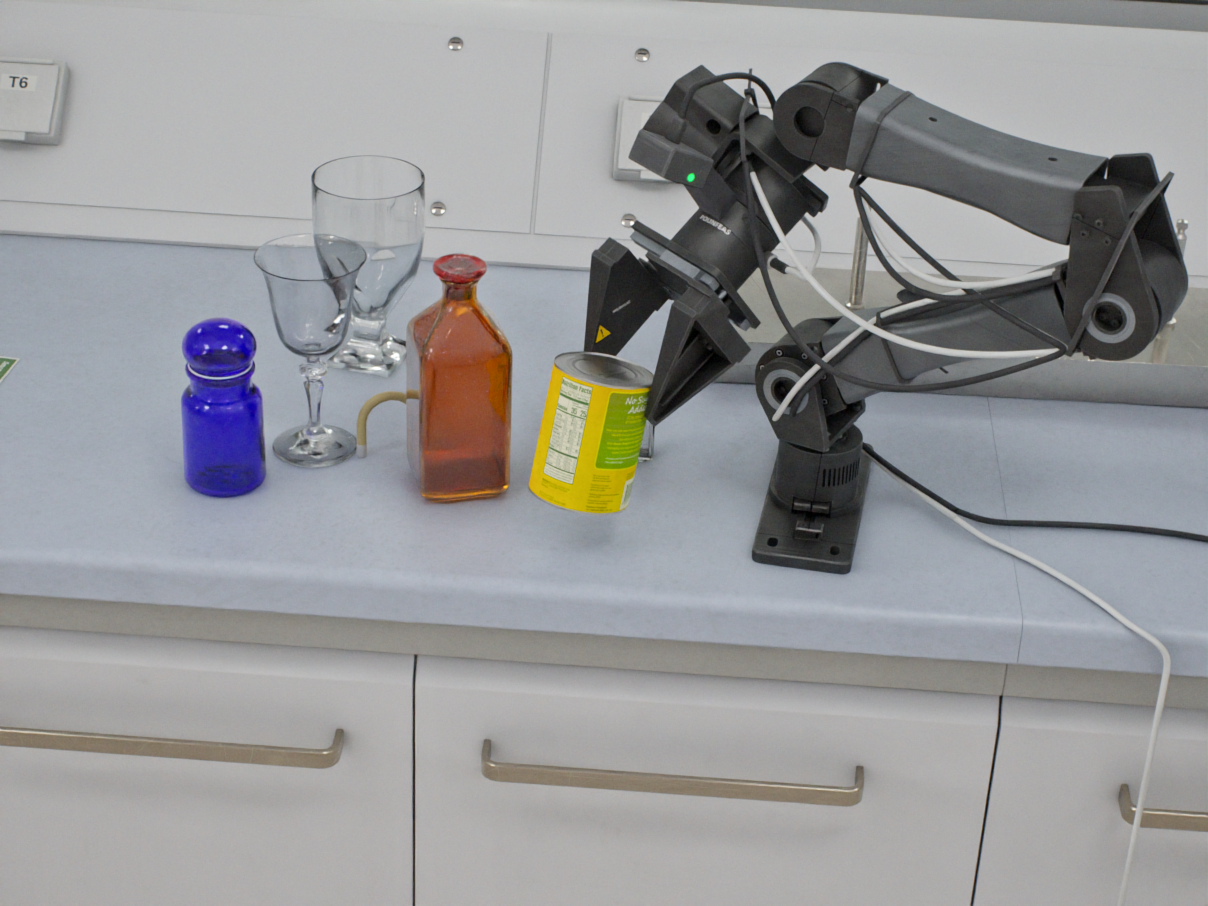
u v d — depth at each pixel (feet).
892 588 5.702
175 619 5.929
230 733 6.064
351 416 6.346
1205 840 6.026
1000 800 6.006
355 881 6.283
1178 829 5.880
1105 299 5.233
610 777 5.917
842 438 5.892
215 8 7.489
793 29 7.432
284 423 6.298
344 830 6.198
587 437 5.573
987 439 6.373
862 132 5.389
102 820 6.236
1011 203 5.281
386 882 6.277
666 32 7.436
